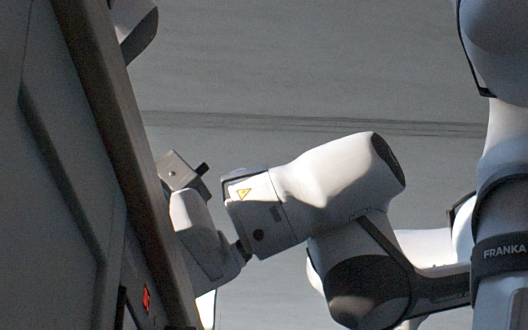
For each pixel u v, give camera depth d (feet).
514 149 4.570
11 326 2.493
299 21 17.967
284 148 21.939
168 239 4.053
